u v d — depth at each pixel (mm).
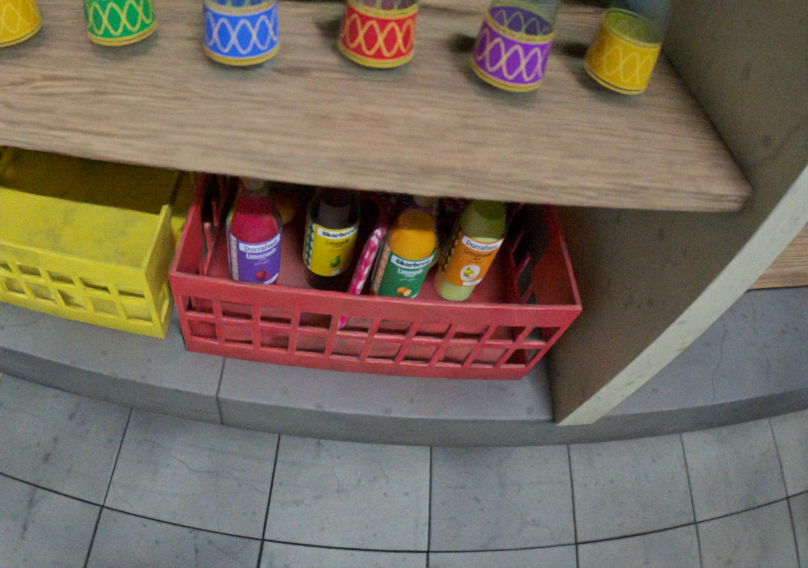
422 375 550
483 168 297
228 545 500
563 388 494
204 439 608
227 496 549
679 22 375
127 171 815
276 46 367
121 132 325
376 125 328
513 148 309
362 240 708
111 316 592
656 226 386
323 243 577
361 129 325
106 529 508
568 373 492
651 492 480
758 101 271
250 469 577
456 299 618
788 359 476
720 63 317
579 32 419
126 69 378
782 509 390
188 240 530
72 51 398
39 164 825
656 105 339
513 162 299
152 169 818
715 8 324
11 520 503
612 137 313
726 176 278
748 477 449
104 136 323
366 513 525
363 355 532
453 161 302
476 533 489
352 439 590
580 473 526
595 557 432
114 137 323
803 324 510
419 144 314
